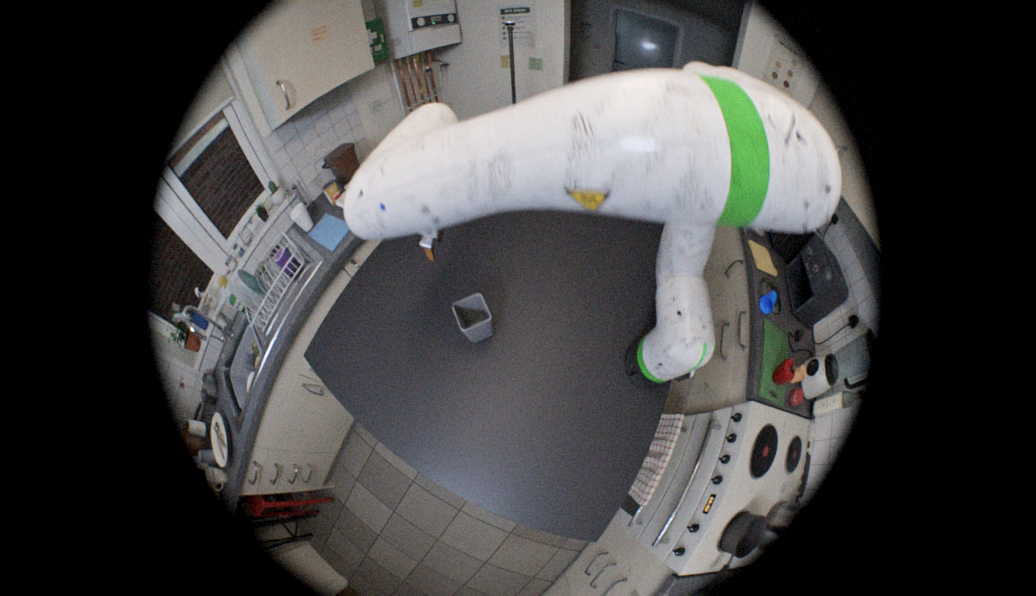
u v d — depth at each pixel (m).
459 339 0.628
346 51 0.460
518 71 1.106
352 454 1.044
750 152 0.072
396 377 0.572
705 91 0.074
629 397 0.522
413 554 0.653
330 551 0.458
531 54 0.972
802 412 0.268
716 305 0.915
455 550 0.720
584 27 1.647
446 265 0.755
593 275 0.714
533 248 0.775
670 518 0.337
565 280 0.709
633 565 0.299
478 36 0.940
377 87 0.947
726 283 0.869
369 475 0.978
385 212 0.206
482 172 0.162
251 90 0.272
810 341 0.398
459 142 0.160
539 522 0.361
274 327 0.575
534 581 0.557
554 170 0.141
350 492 0.870
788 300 0.523
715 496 0.280
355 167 0.971
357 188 0.208
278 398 0.540
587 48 1.917
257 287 0.577
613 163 0.120
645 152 0.107
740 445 0.331
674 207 0.125
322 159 0.894
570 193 0.151
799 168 0.052
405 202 0.192
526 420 0.514
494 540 0.785
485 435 0.496
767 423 0.326
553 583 0.528
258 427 0.402
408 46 0.746
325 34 0.312
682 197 0.115
